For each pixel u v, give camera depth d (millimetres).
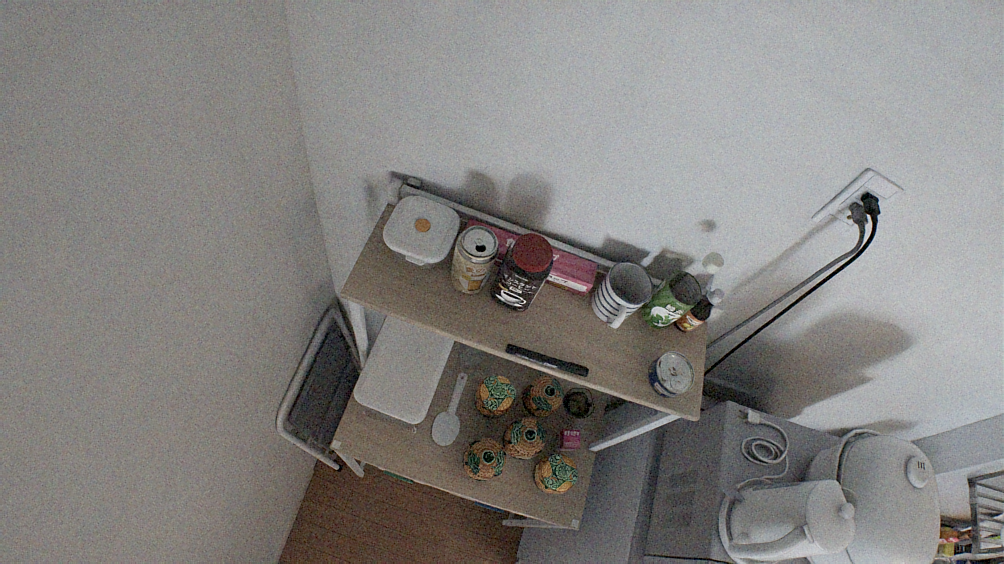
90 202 374
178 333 607
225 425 855
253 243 757
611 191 716
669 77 526
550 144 671
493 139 693
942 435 1057
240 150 616
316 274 1133
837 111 483
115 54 337
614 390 771
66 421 408
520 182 756
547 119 634
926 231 570
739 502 713
